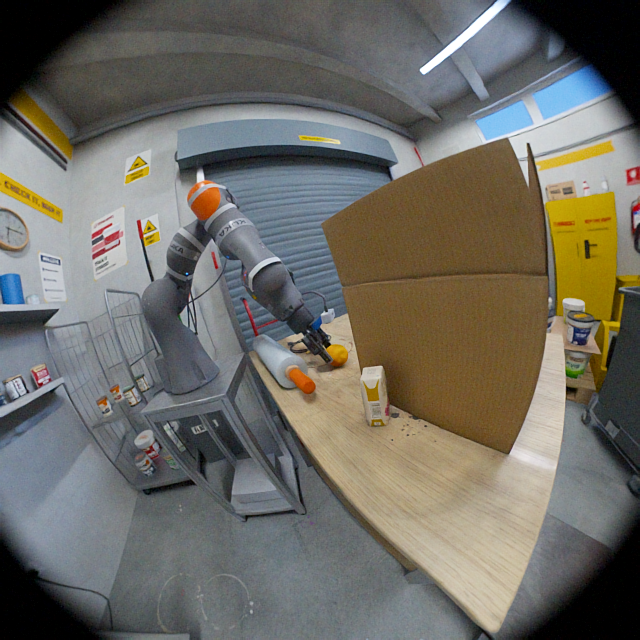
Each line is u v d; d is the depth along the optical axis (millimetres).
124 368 1189
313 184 1772
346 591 269
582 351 429
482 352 169
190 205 485
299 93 1470
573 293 980
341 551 492
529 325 111
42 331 436
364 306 330
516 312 122
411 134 2512
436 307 211
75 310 866
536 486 69
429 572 58
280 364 501
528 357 115
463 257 158
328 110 1729
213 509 797
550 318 698
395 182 180
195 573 306
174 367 622
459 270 169
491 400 163
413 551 88
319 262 1868
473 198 118
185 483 1008
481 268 145
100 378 1048
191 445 1280
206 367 697
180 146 949
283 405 454
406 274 234
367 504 173
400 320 271
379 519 146
